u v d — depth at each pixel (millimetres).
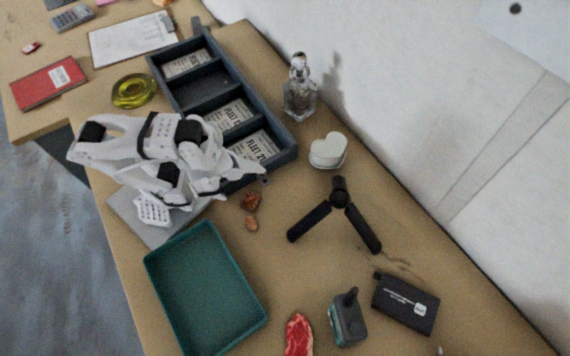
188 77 771
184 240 577
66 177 1770
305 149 669
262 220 594
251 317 508
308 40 670
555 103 309
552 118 320
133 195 623
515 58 324
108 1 1274
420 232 564
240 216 601
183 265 557
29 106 1000
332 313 450
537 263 422
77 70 1065
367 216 585
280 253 561
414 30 418
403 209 588
